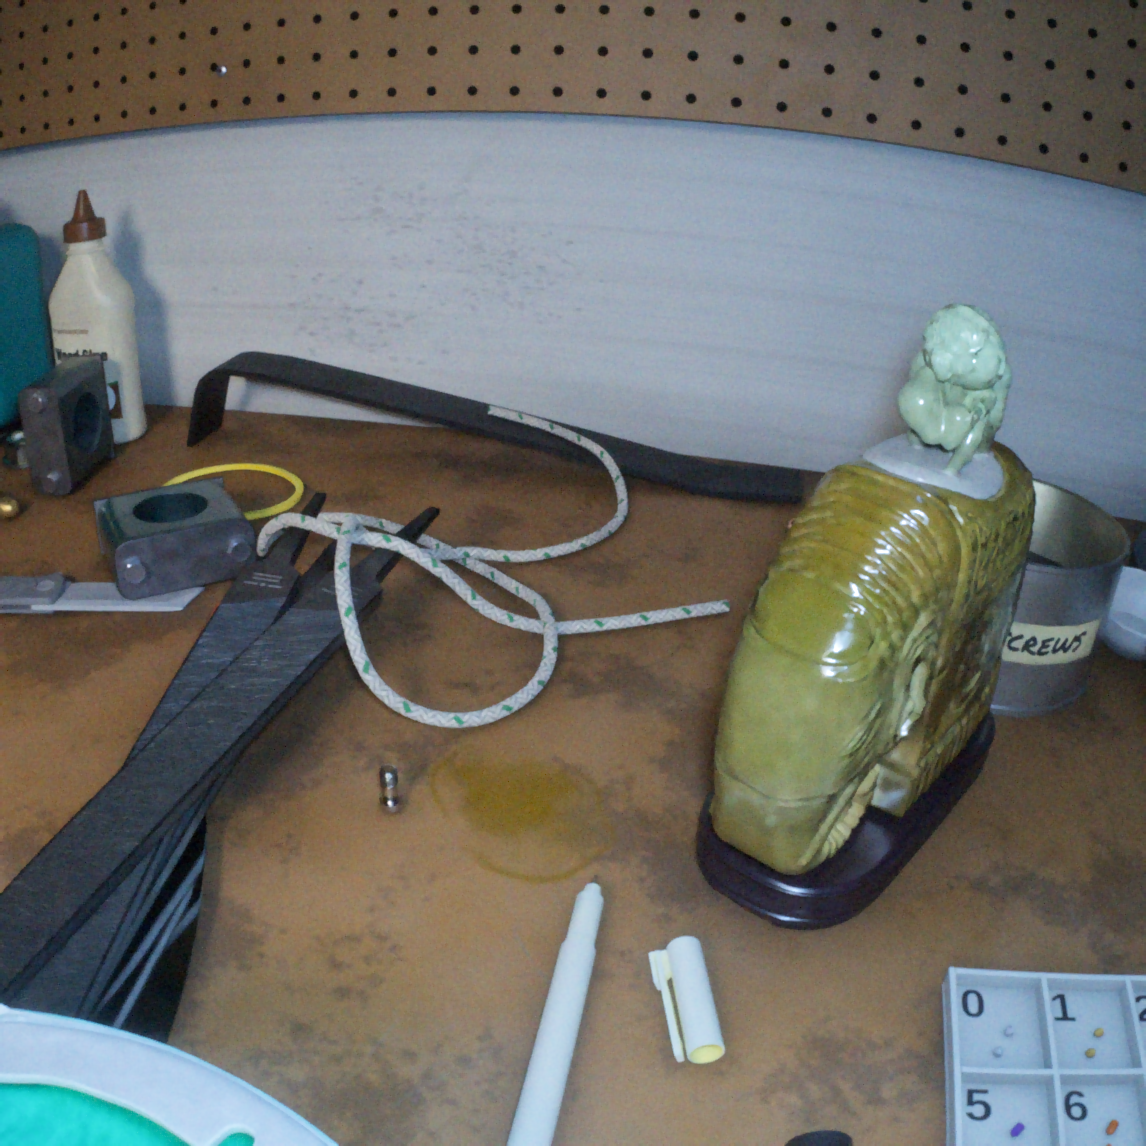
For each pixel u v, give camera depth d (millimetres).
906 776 278
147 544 420
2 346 585
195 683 324
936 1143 202
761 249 548
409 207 585
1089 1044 220
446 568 394
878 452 264
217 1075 159
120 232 635
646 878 293
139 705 361
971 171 495
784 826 246
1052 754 346
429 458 597
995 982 243
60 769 322
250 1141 167
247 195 603
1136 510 557
